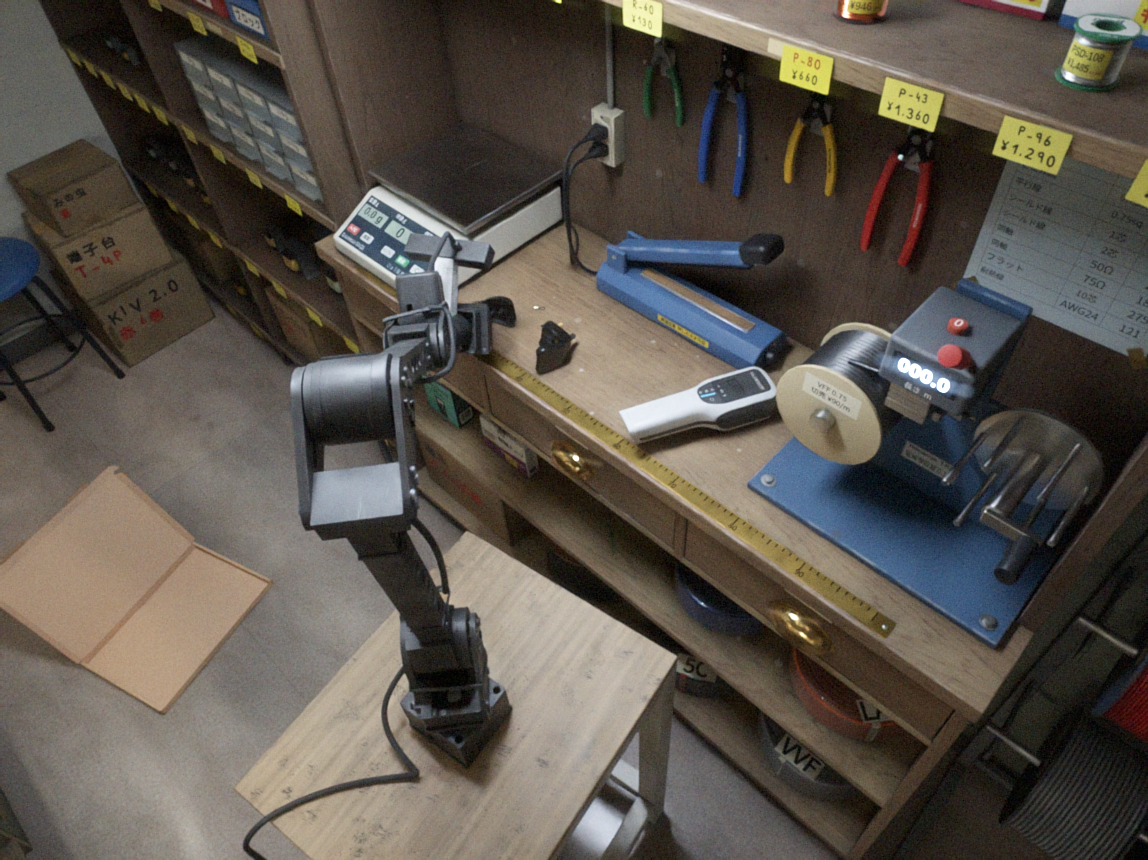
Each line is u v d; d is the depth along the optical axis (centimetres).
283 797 97.0
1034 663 130.5
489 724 98.1
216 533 204.7
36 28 212.5
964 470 97.4
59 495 215.4
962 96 63.4
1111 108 60.7
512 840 92.6
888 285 107.7
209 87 165.4
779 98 103.1
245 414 231.8
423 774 98.0
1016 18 71.4
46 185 213.3
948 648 91.8
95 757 168.6
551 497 160.2
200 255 250.9
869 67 67.4
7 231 231.2
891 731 124.3
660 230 133.7
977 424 92.1
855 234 106.8
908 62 67.0
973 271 97.6
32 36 212.7
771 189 112.4
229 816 159.6
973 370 76.4
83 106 229.4
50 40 216.0
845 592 96.9
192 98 185.1
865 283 110.2
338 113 142.0
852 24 72.2
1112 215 82.8
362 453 219.9
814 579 98.3
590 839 153.6
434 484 200.3
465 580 115.5
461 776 97.6
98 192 220.1
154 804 161.8
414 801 96.0
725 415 110.9
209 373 243.8
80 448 226.2
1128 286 85.8
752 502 106.4
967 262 97.6
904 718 102.5
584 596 175.7
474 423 174.2
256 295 223.6
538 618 111.0
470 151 146.3
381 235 140.2
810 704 127.8
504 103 143.9
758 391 111.7
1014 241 91.8
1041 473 86.3
